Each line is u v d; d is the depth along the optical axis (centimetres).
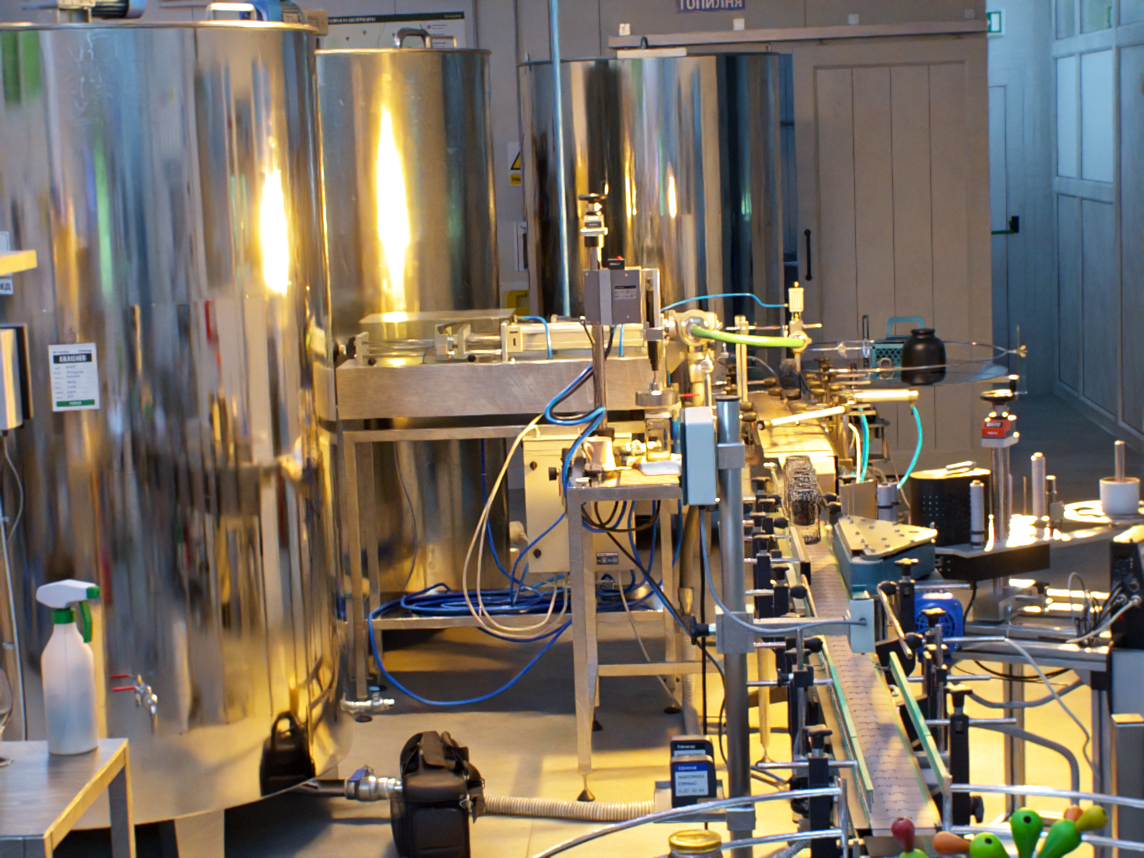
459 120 772.2
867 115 1120.6
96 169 528.2
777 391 742.0
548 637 815.4
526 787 630.8
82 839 600.5
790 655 354.8
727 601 364.6
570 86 939.6
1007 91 1435.3
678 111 930.4
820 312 1133.1
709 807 288.4
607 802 613.7
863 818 311.9
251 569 557.7
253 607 558.9
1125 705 462.5
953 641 380.3
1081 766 630.1
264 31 552.8
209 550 549.4
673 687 703.1
